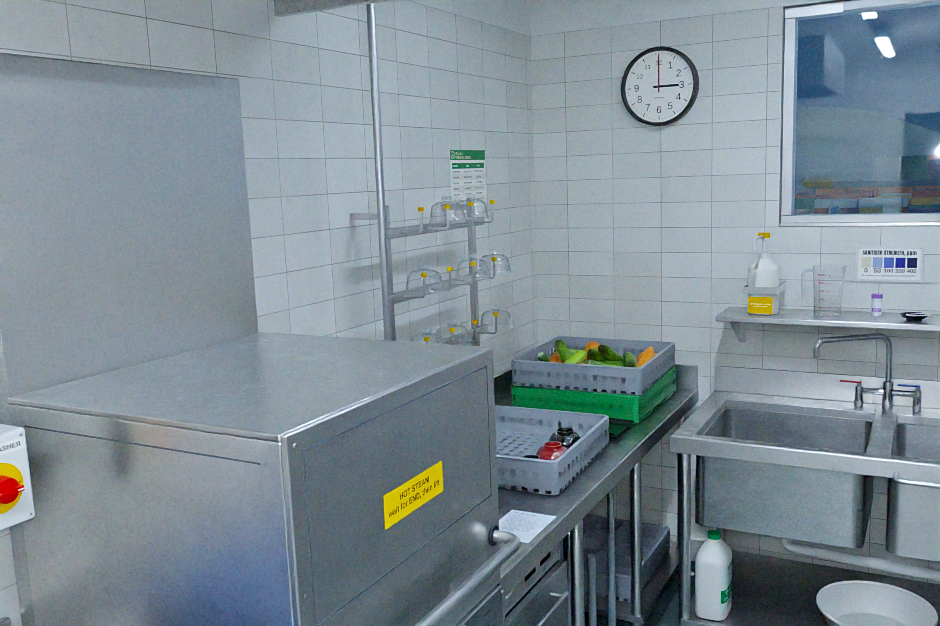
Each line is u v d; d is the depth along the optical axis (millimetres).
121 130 1738
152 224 1817
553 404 3198
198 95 1914
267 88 2224
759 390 3386
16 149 1542
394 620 1521
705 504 2932
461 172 3141
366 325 2658
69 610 1552
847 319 3030
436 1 2944
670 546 3579
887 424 2941
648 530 3569
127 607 1473
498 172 3413
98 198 1697
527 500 2384
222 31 2078
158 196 1828
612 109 3509
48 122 1595
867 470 2610
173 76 1850
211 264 1970
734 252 3370
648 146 3464
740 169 3311
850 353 3229
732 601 3109
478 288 3303
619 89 3483
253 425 1301
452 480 1687
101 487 1456
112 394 1532
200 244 1938
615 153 3532
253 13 2168
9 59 1524
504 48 3414
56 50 1691
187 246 1904
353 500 1396
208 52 2041
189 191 1903
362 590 1430
